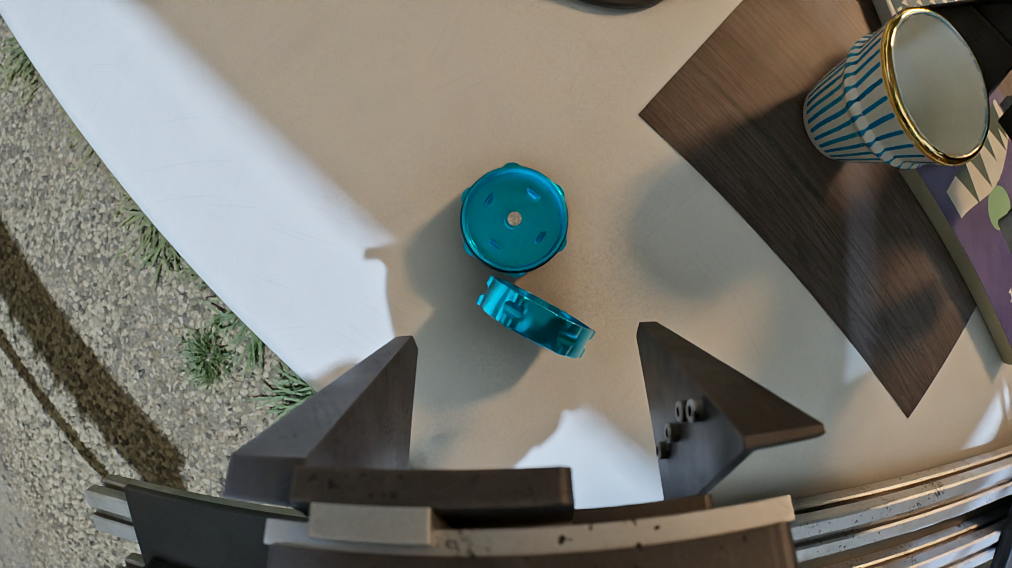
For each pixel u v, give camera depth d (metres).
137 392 0.959
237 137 0.229
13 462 0.946
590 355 0.245
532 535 0.076
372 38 0.229
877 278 0.251
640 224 0.242
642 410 0.249
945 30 0.155
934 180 0.232
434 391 0.243
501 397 0.244
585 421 0.247
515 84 0.234
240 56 0.225
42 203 0.911
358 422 0.117
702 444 0.108
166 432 0.969
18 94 0.864
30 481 0.955
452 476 0.079
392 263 0.237
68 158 0.906
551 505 0.076
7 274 0.912
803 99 0.241
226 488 0.082
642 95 0.238
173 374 0.960
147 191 0.227
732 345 0.249
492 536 0.077
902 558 0.256
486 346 0.242
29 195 0.904
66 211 0.919
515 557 0.074
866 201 0.247
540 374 0.245
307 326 0.237
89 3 0.214
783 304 0.249
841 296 0.250
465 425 0.245
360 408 0.119
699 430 0.111
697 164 0.241
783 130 0.242
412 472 0.080
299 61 0.228
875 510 0.230
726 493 0.255
